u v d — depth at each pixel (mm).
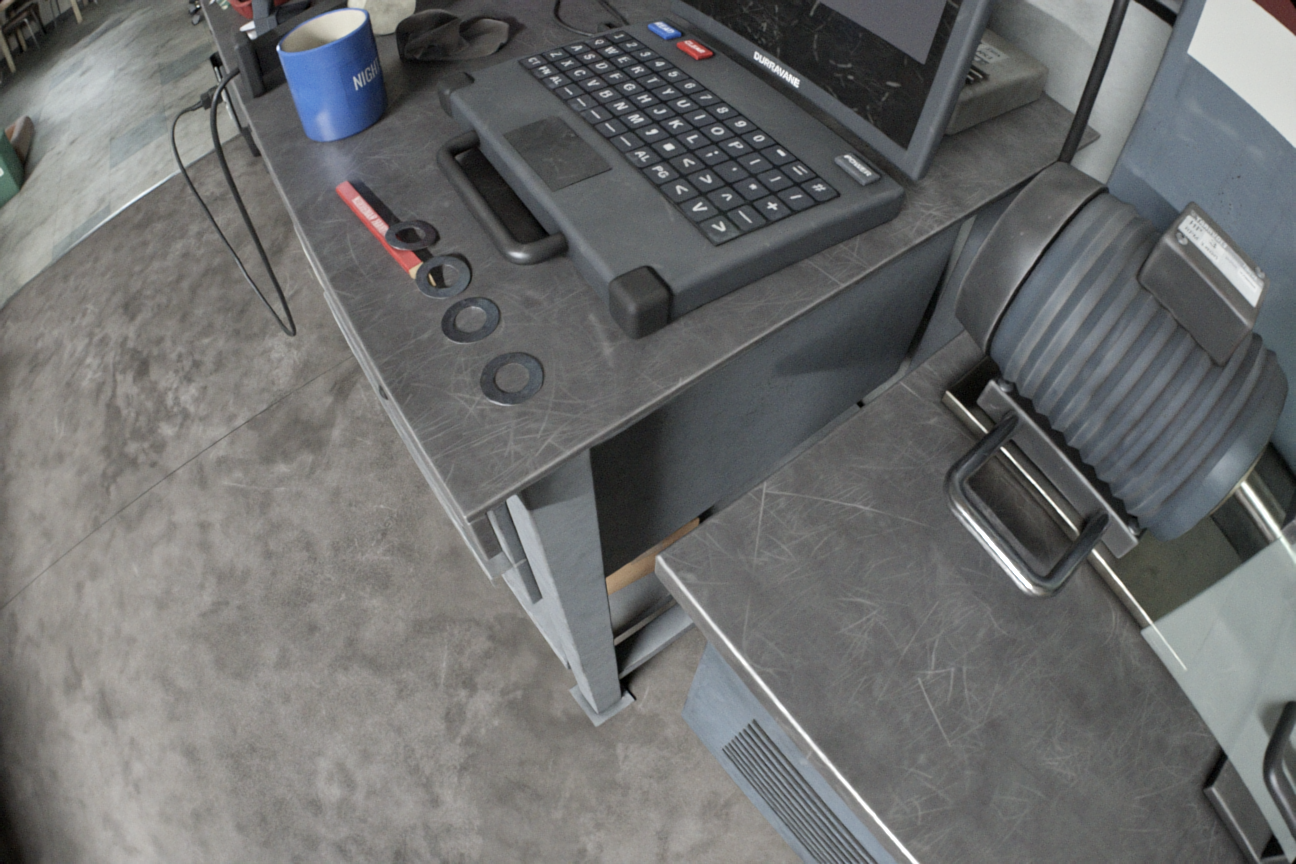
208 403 1454
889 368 917
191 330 1575
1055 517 405
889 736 343
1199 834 282
